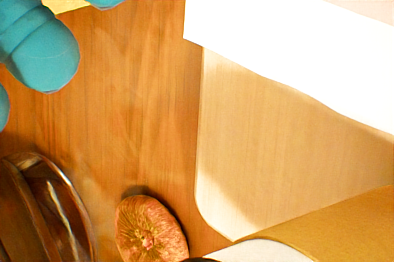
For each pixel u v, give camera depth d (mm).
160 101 405
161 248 416
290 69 239
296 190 329
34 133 508
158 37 391
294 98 314
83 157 475
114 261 486
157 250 420
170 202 426
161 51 393
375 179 297
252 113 334
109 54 424
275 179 336
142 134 425
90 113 455
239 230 363
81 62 446
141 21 397
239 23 249
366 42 217
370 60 218
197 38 264
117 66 423
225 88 341
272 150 332
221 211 368
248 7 243
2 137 542
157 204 422
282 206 338
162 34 388
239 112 339
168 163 416
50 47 160
